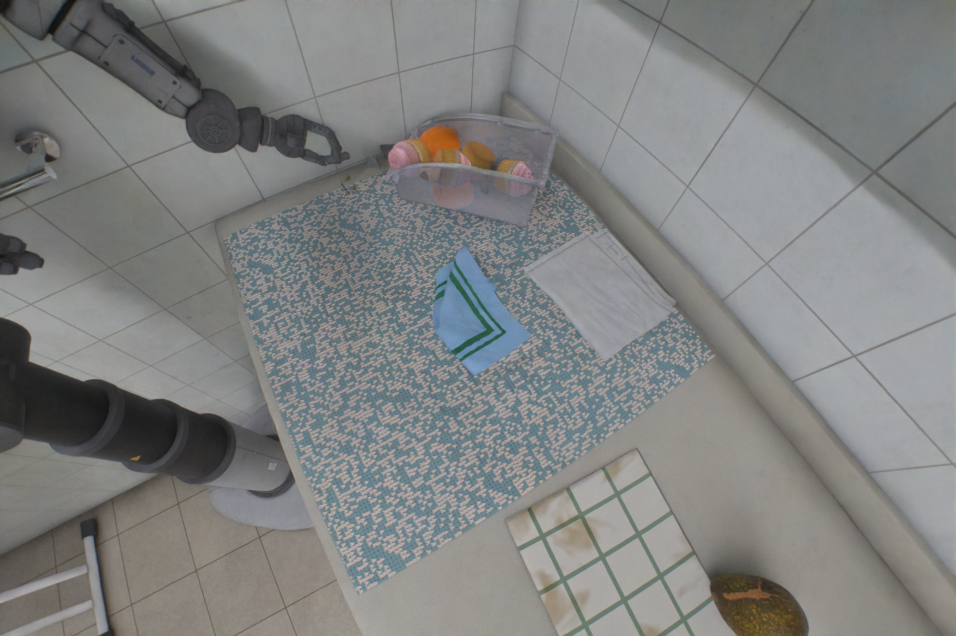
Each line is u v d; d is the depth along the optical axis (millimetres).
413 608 377
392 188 650
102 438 443
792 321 422
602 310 549
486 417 477
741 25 324
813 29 277
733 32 334
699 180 455
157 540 1126
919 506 359
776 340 453
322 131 465
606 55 482
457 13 535
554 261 588
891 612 376
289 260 574
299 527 969
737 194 417
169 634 1007
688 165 459
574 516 424
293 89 508
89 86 370
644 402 492
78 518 1134
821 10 266
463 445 461
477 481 442
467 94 678
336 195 640
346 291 552
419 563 399
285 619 1053
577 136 617
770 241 406
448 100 669
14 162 380
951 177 244
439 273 568
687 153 451
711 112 397
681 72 403
